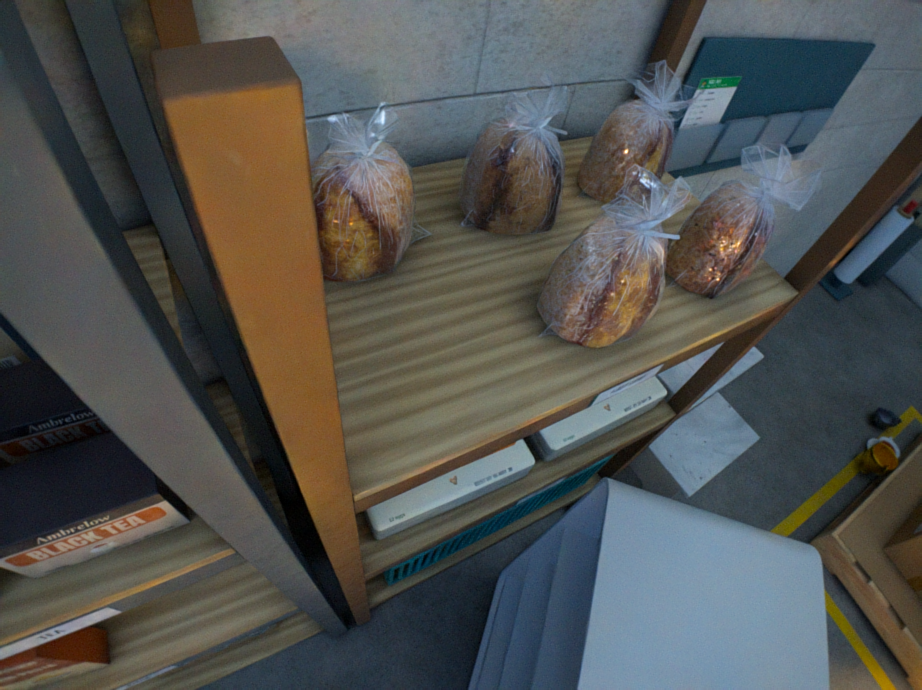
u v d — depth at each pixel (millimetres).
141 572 377
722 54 873
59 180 122
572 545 956
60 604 353
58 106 132
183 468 264
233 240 166
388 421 490
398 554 786
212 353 882
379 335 552
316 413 287
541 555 1166
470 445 485
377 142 519
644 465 1586
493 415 509
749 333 801
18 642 348
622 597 638
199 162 139
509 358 555
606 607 628
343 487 403
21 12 390
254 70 135
